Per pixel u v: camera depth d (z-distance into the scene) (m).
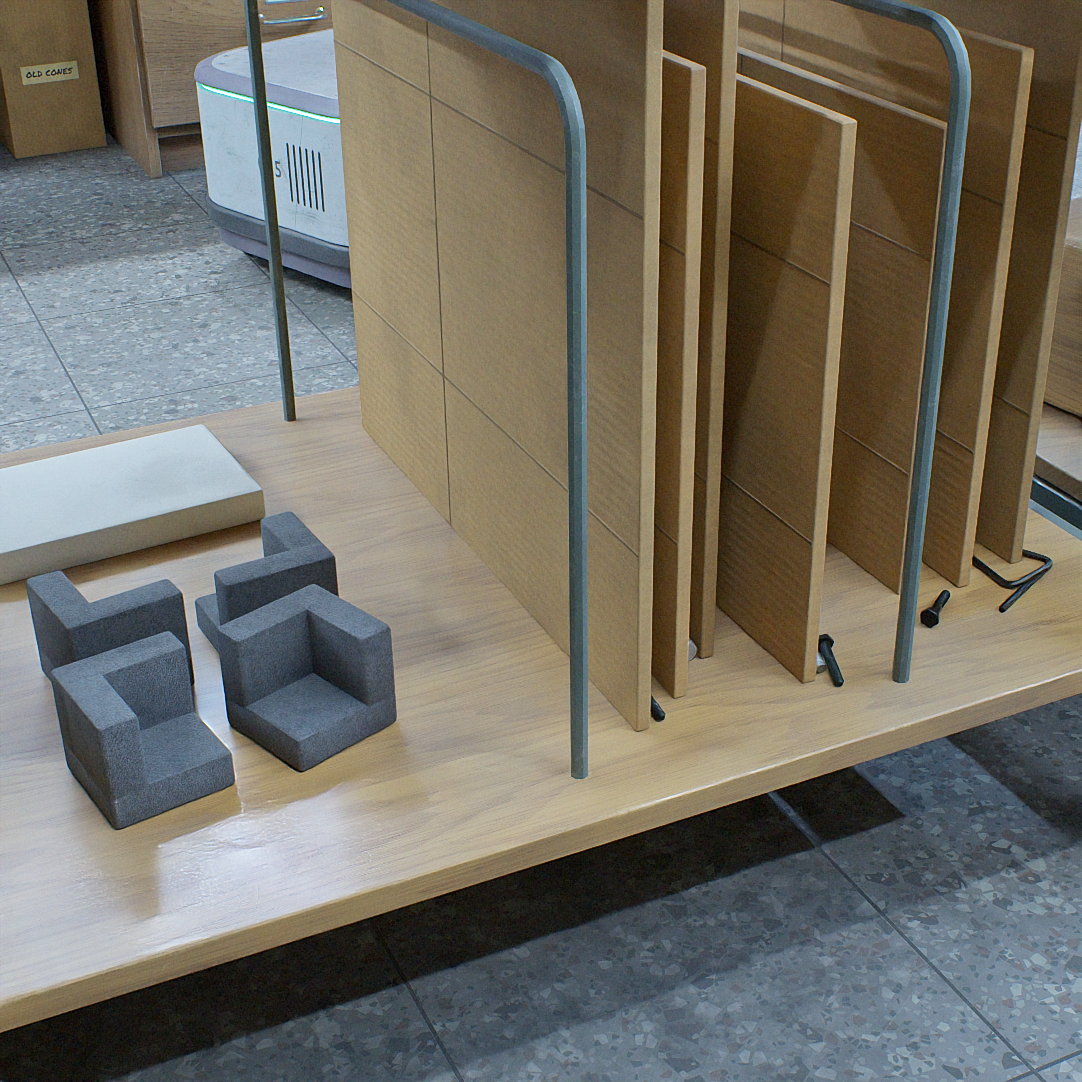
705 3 0.829
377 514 1.168
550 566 0.995
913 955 1.039
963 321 1.001
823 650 0.990
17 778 0.901
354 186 1.183
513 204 0.928
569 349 0.777
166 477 1.168
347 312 2.048
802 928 1.062
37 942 0.787
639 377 0.829
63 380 1.872
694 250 0.832
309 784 0.893
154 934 0.791
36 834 0.859
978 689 0.964
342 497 1.192
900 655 0.962
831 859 1.122
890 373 1.013
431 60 0.994
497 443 1.032
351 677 0.920
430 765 0.907
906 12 0.829
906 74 1.000
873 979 1.021
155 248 2.277
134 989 0.781
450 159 1.001
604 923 1.069
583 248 0.753
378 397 1.240
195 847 0.848
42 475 1.174
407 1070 0.961
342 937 1.061
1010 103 0.921
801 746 0.917
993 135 0.940
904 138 0.950
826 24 1.063
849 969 1.029
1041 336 1.015
